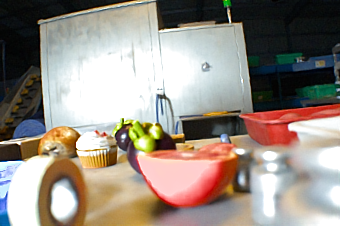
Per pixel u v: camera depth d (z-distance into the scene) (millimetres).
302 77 11932
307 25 13174
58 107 1770
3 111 3550
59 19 1753
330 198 58
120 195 222
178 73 1695
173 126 1706
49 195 124
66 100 1764
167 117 1710
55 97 1771
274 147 145
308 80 11910
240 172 198
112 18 1722
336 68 2831
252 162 197
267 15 12765
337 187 57
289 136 297
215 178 154
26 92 3965
